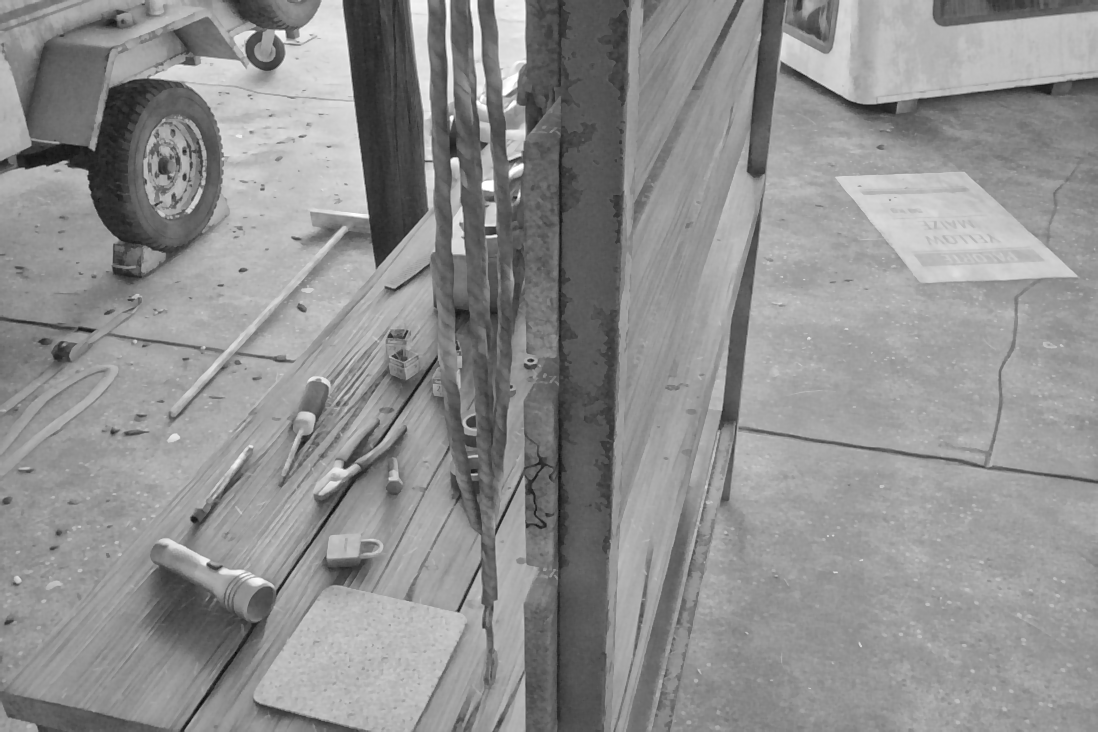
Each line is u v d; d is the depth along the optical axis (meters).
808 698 2.138
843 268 3.723
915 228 3.996
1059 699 2.142
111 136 3.445
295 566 1.225
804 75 5.573
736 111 1.792
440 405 1.491
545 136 0.649
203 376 3.077
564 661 0.870
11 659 2.221
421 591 1.184
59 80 3.258
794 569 2.450
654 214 1.057
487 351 0.873
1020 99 5.245
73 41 3.290
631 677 1.083
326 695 1.059
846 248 3.856
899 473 2.751
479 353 0.788
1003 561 2.477
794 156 4.612
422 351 1.612
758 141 2.174
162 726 1.032
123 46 3.284
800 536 2.545
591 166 0.645
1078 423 2.942
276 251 3.821
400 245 1.919
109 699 1.059
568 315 0.703
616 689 1.070
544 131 0.656
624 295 0.703
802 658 2.226
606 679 0.878
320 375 1.555
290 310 3.460
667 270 1.212
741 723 2.086
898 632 2.289
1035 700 2.139
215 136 3.879
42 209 4.114
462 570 1.212
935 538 2.542
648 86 0.921
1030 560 2.480
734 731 2.070
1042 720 2.099
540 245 0.677
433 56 0.680
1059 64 5.204
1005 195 4.259
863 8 4.833
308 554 1.234
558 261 0.684
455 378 0.784
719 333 1.660
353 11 2.360
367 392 1.518
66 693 1.065
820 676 2.186
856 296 3.551
